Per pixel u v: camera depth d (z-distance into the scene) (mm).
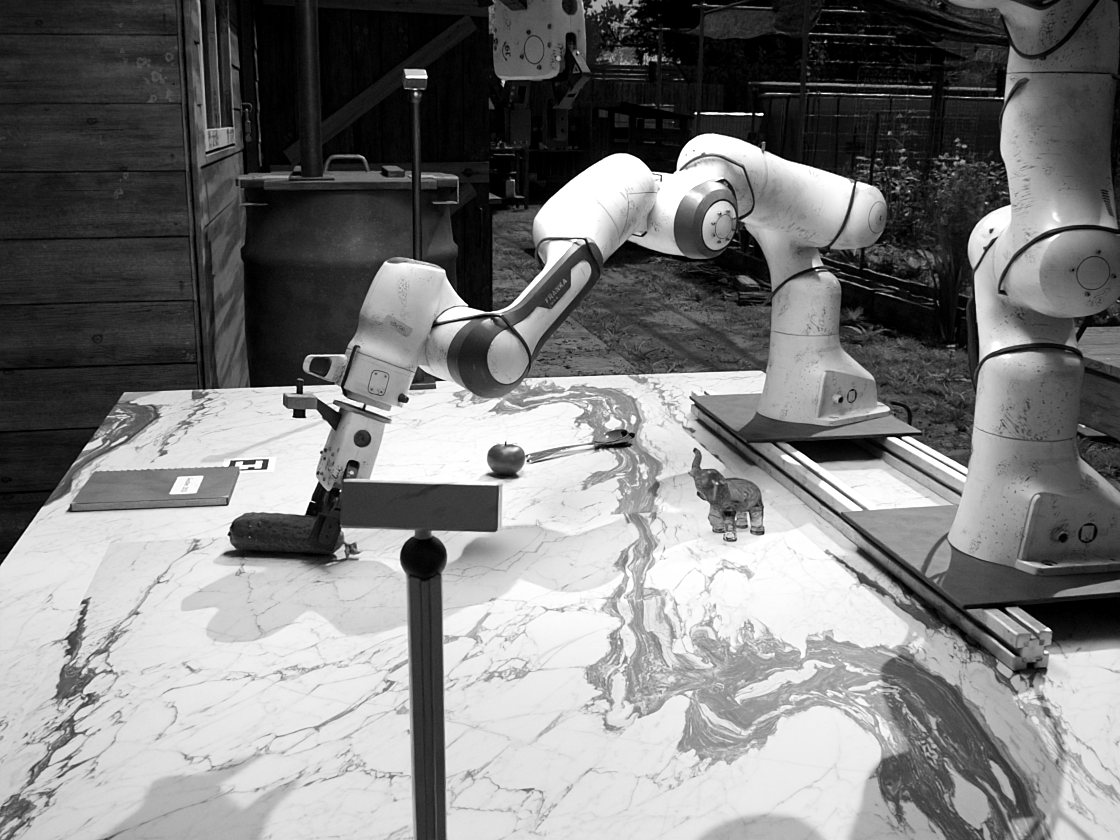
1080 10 1144
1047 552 1269
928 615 1256
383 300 1372
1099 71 1157
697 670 1125
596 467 1777
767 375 1914
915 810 897
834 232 1765
